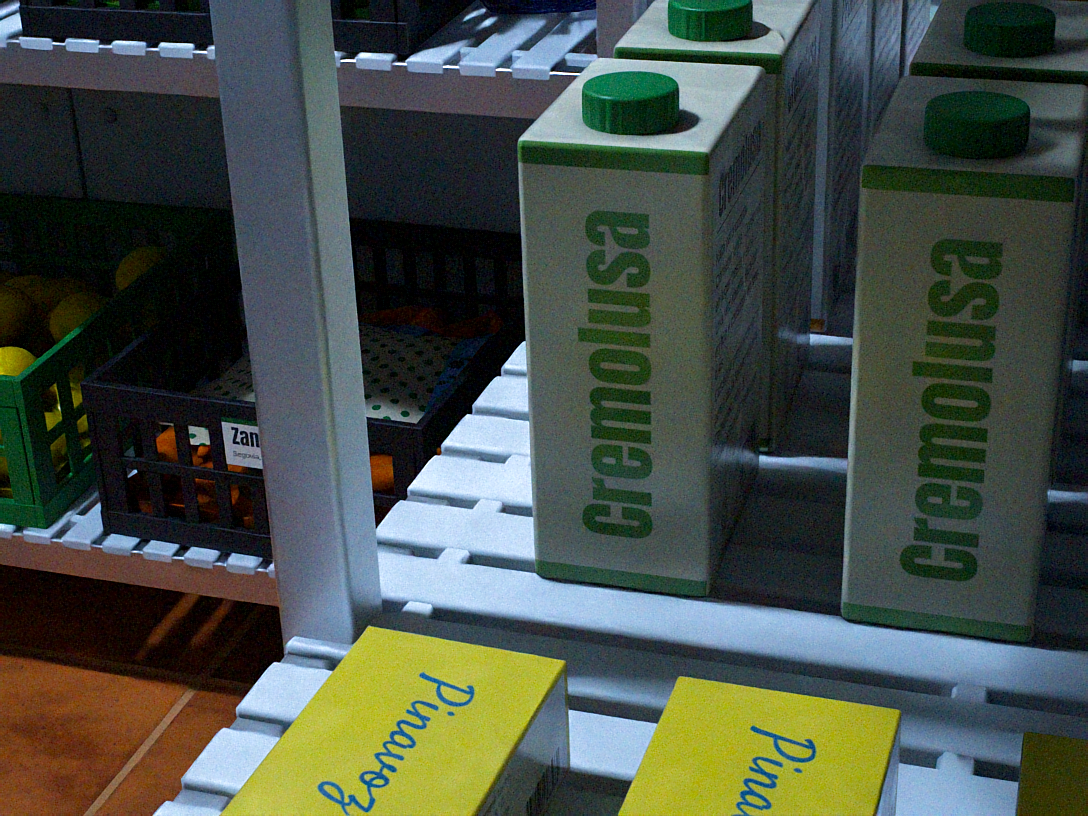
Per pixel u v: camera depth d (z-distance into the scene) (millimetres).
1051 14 660
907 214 566
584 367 625
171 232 1956
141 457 1562
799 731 518
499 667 550
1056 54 657
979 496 601
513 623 652
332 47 566
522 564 686
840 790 494
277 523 622
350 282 598
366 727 526
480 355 1529
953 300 574
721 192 600
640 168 587
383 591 666
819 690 603
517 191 1811
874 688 603
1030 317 569
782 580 663
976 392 585
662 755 510
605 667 618
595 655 625
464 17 1365
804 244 772
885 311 582
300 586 631
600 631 642
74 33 1349
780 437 762
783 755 508
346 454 611
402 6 1269
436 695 539
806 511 706
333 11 1286
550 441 641
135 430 1588
